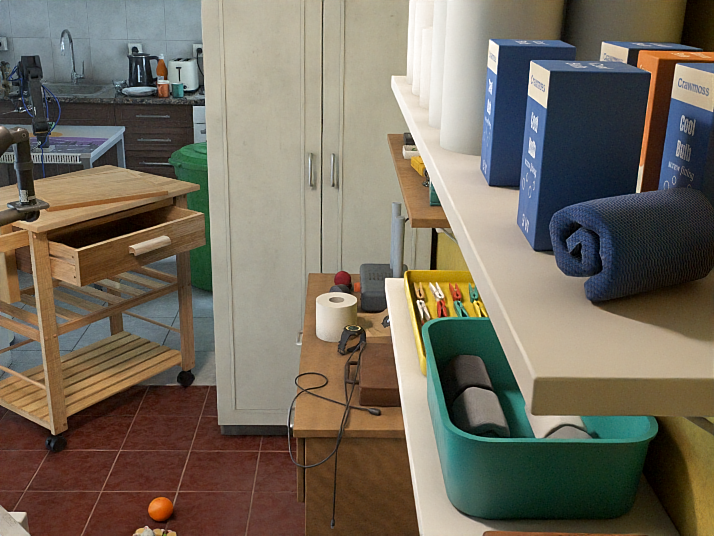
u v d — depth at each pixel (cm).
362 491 186.3
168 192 323.8
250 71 270.9
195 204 446.0
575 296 47.6
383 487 186.1
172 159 447.8
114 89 543.2
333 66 271.0
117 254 293.6
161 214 336.7
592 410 38.7
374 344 209.3
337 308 218.8
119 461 304.1
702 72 53.4
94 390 330.1
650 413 38.8
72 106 514.1
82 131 484.0
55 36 556.1
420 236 290.8
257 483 293.0
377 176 283.4
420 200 181.9
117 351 363.4
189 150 454.1
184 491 288.0
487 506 85.9
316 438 181.6
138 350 364.7
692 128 54.8
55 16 551.9
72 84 557.1
